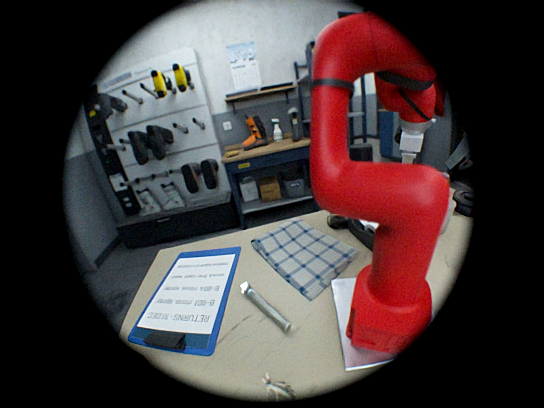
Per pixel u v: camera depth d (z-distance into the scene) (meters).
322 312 0.347
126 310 1.236
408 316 0.223
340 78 0.222
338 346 0.281
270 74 1.912
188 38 1.674
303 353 0.283
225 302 0.407
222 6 1.589
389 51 0.176
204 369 0.277
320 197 0.252
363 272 0.316
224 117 2.023
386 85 0.330
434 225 0.175
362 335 0.246
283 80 1.950
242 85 1.920
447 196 0.169
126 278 1.590
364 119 1.760
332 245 0.509
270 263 0.493
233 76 1.875
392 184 0.191
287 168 2.334
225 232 2.057
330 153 0.238
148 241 2.022
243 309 0.386
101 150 1.802
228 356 0.298
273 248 0.539
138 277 1.586
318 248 0.509
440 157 2.135
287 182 1.936
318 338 0.302
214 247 0.616
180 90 1.420
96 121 1.682
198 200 2.126
